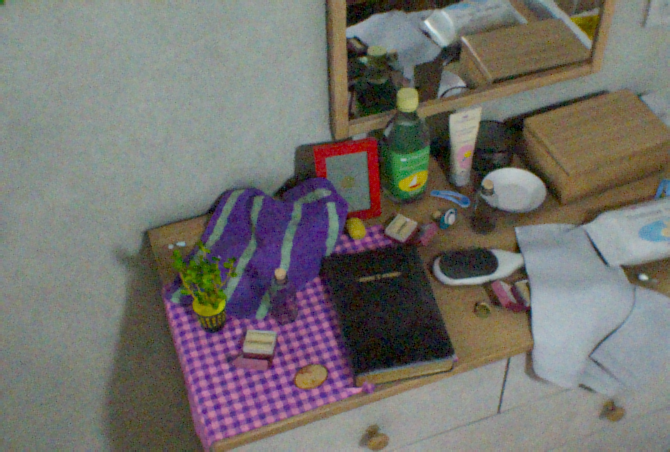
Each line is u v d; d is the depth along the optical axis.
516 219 1.467
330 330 1.314
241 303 1.344
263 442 1.240
